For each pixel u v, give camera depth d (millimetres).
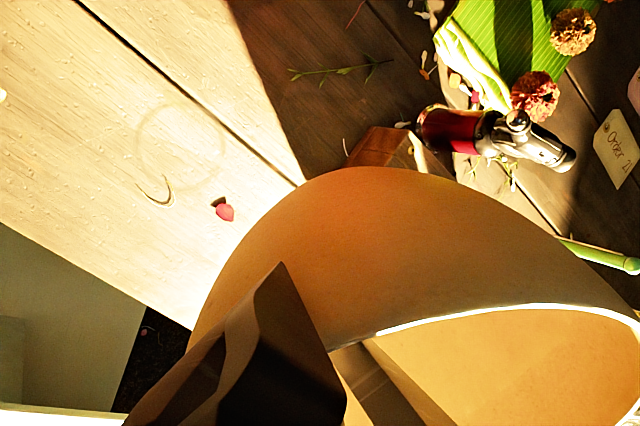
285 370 80
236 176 441
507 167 587
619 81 653
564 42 552
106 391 1139
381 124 500
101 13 370
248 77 430
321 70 459
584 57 614
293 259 162
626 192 706
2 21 344
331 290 145
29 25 351
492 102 554
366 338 132
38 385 1070
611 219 703
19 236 1000
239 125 434
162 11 389
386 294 138
